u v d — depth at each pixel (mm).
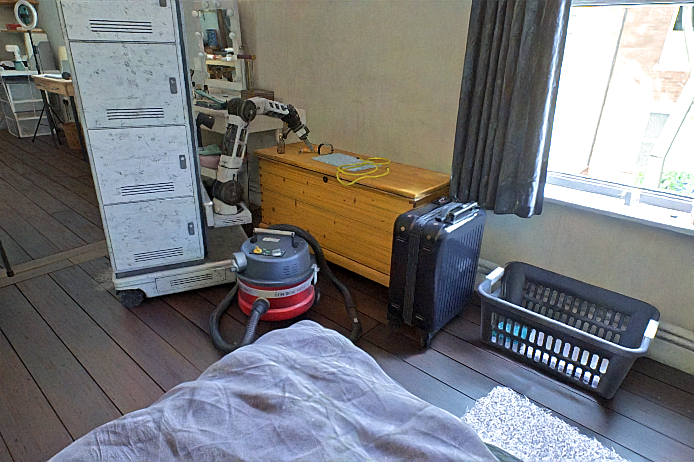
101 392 1485
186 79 1753
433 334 1726
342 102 2416
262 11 2629
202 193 1953
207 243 2050
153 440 518
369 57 2214
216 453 500
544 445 1273
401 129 2209
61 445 1289
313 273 1892
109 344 1717
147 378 1551
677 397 1532
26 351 1667
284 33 2560
